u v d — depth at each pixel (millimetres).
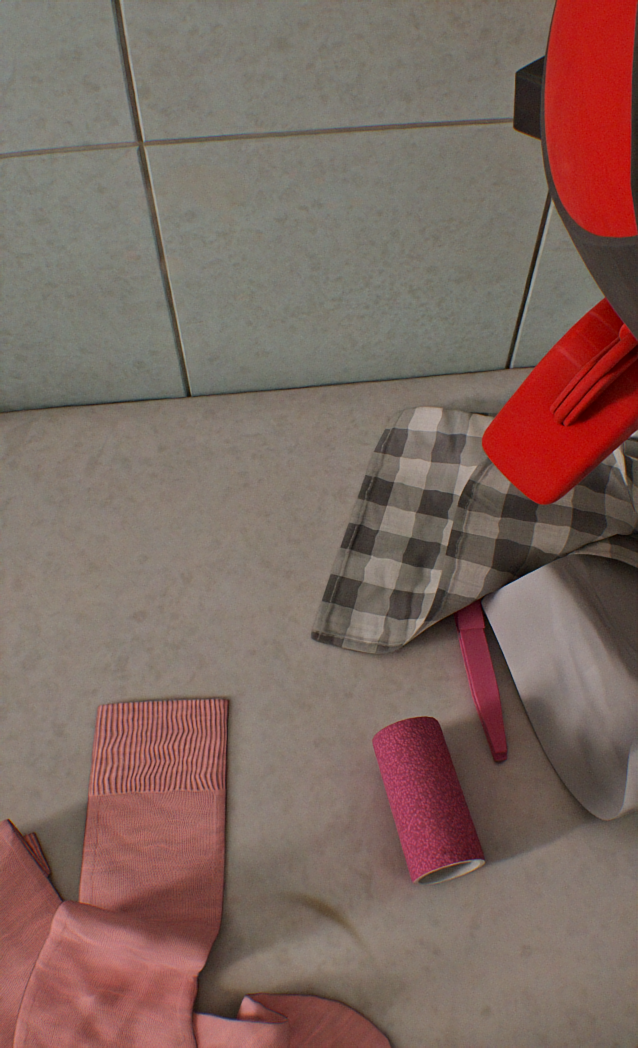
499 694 424
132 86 375
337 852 383
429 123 408
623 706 401
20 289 454
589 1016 347
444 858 352
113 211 423
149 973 351
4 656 434
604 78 121
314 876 378
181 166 408
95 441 510
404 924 367
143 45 358
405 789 369
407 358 530
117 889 371
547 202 453
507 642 428
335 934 365
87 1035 337
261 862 381
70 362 500
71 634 441
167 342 496
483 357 538
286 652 436
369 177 425
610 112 121
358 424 519
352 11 358
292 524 479
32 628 443
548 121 143
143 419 520
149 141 397
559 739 406
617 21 116
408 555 467
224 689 425
